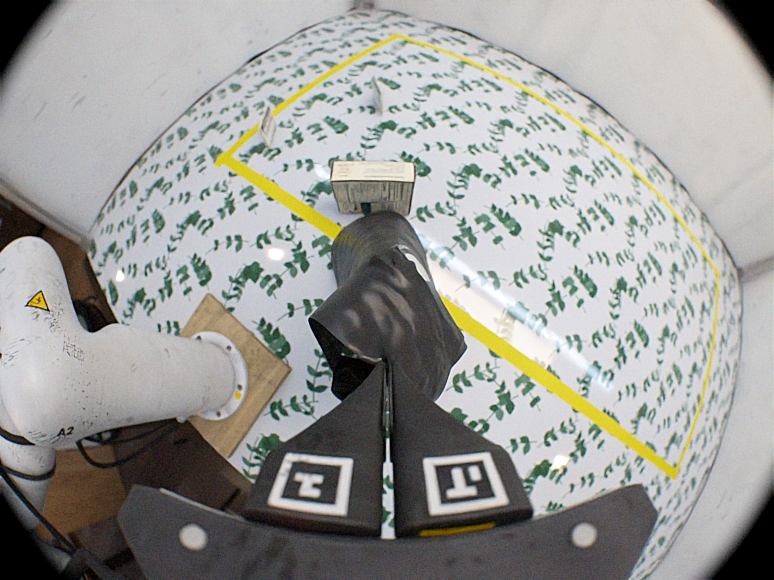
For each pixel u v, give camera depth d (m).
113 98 0.299
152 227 0.414
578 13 0.359
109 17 0.143
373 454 0.069
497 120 0.496
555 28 0.444
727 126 0.233
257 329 0.371
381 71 0.534
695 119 0.324
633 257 0.421
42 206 0.236
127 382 0.139
